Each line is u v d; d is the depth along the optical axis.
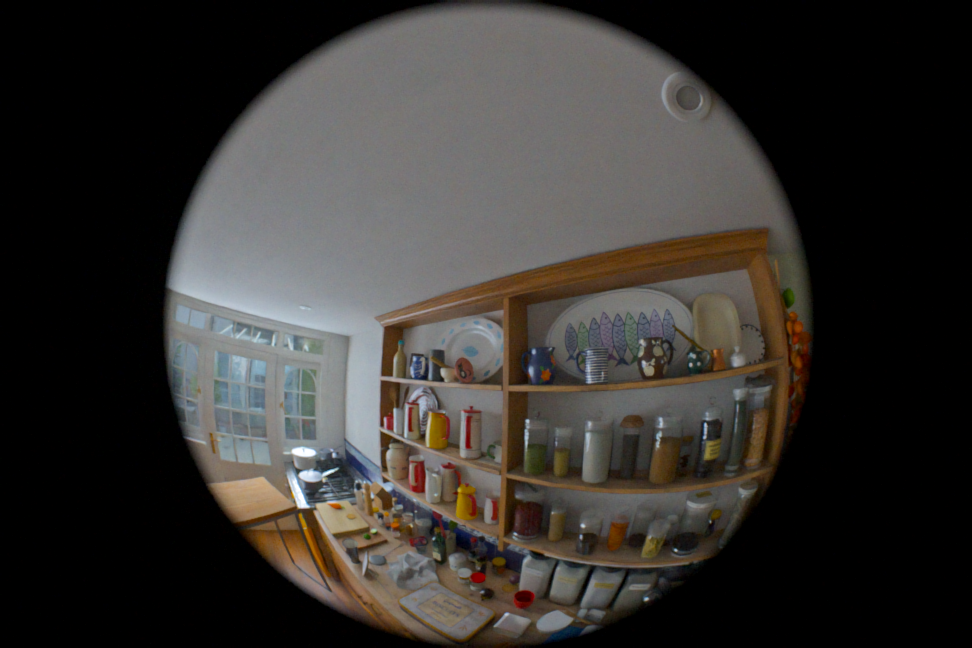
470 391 1.088
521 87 0.193
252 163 0.197
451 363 1.170
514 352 0.856
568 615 0.277
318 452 1.670
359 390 1.850
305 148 0.234
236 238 0.394
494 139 0.292
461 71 0.167
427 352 1.335
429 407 1.223
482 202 0.451
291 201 0.352
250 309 1.185
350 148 0.271
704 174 0.243
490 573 0.663
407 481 1.122
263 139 0.164
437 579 0.571
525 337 0.943
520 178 0.378
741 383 0.412
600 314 0.790
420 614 0.302
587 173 0.344
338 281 0.832
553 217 0.489
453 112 0.238
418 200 0.436
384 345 1.400
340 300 1.070
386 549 0.750
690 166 0.244
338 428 1.942
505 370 0.817
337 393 2.026
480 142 0.298
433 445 0.970
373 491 1.197
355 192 0.383
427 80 0.177
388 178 0.362
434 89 0.194
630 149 0.264
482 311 1.101
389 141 0.277
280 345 1.587
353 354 2.060
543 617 0.303
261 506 0.529
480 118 0.251
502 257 0.688
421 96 0.202
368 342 1.870
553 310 0.918
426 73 0.164
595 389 0.613
